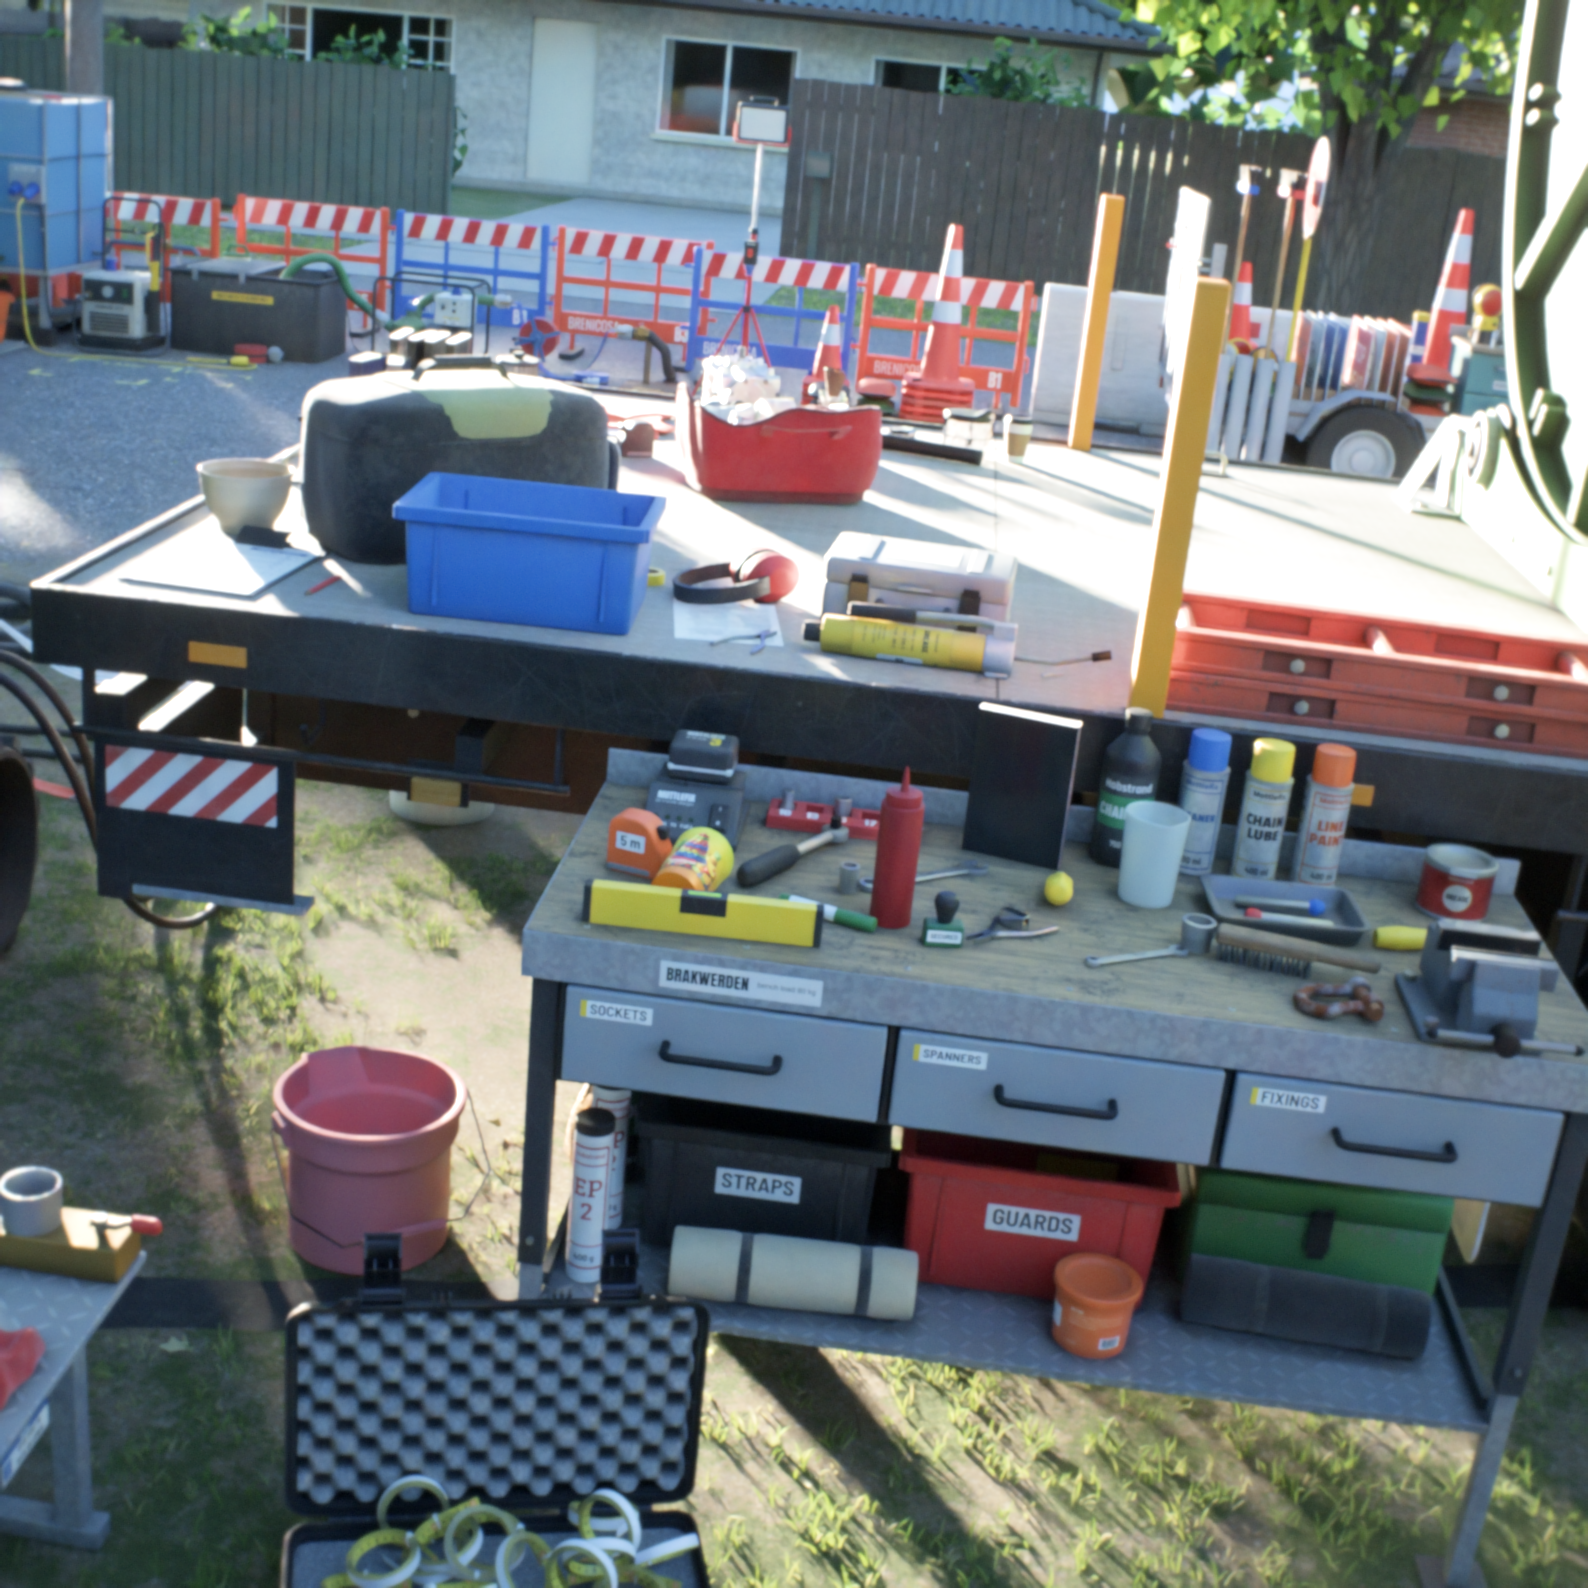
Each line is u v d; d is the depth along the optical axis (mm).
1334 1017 2440
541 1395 2387
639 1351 2387
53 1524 2487
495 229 12381
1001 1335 2667
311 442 3365
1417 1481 2864
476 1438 2392
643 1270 2733
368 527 3292
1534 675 2897
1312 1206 2758
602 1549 2280
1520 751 2944
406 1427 2366
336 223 12467
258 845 3160
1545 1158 2414
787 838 2836
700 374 12089
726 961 2446
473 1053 3842
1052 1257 2728
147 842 3179
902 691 2901
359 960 4176
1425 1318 2653
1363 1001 2433
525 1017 4006
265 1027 3838
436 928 4338
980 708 2791
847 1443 2833
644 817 2643
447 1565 2291
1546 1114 2396
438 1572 2271
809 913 2479
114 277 11202
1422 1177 2439
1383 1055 2398
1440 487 4847
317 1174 3063
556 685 2951
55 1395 2419
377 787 3880
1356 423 9876
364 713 3834
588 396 3503
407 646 2955
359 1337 2327
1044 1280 2743
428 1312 2332
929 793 2932
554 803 3853
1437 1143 2422
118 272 11375
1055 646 3253
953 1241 2737
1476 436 4480
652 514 3100
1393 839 3239
